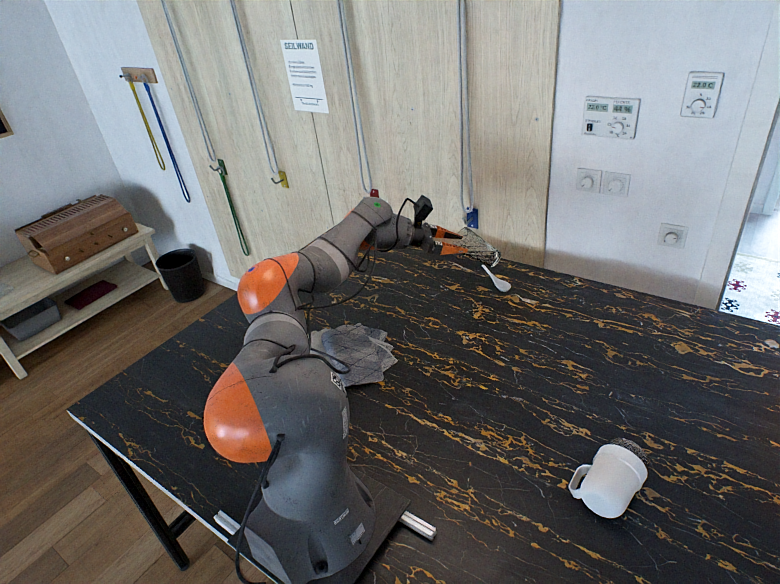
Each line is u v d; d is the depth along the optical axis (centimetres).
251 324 113.1
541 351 149.9
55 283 311.4
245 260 334.4
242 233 315.5
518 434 126.8
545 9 153.4
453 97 186.2
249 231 313.4
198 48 253.8
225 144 281.8
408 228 149.5
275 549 92.6
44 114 334.3
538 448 122.8
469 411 134.5
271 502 96.3
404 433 131.0
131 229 347.3
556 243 195.6
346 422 91.1
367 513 106.8
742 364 137.1
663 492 110.2
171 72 276.6
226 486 124.0
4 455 263.0
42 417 282.8
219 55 247.5
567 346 150.4
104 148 369.7
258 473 126.0
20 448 265.7
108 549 213.5
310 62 216.7
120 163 372.6
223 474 127.0
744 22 130.5
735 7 130.0
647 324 154.2
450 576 101.0
